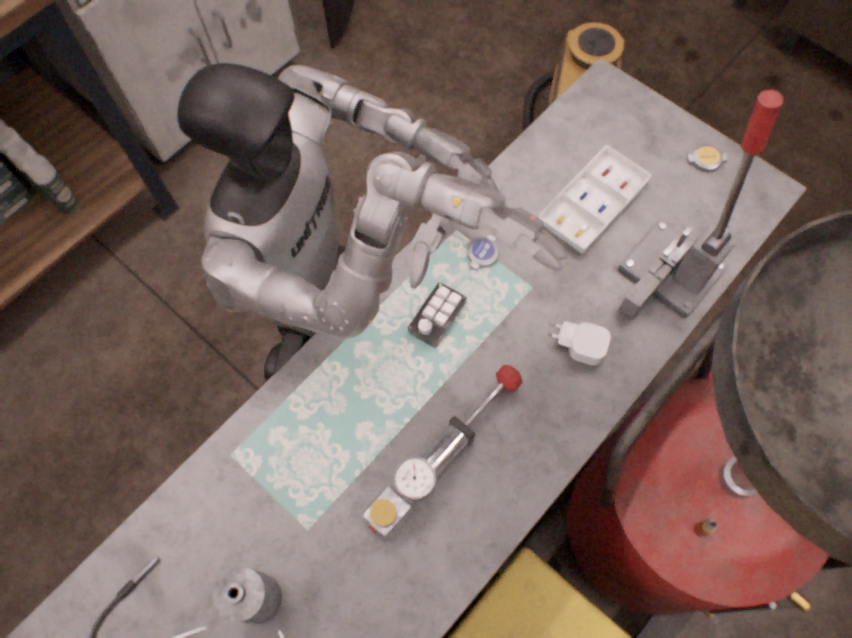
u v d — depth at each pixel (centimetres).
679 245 115.0
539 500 107.8
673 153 131.7
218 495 108.7
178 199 233.5
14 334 215.8
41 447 202.1
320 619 101.7
